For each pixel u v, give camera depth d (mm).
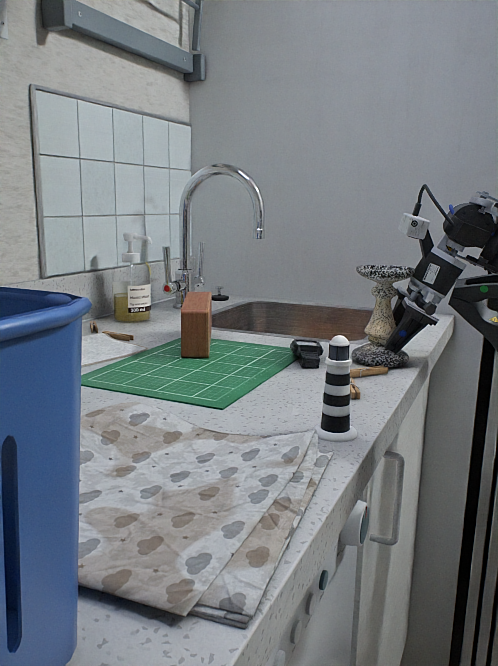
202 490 456
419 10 1167
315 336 1348
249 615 323
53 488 262
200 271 1328
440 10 1152
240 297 1435
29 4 945
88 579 346
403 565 1229
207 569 356
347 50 1237
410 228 773
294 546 397
